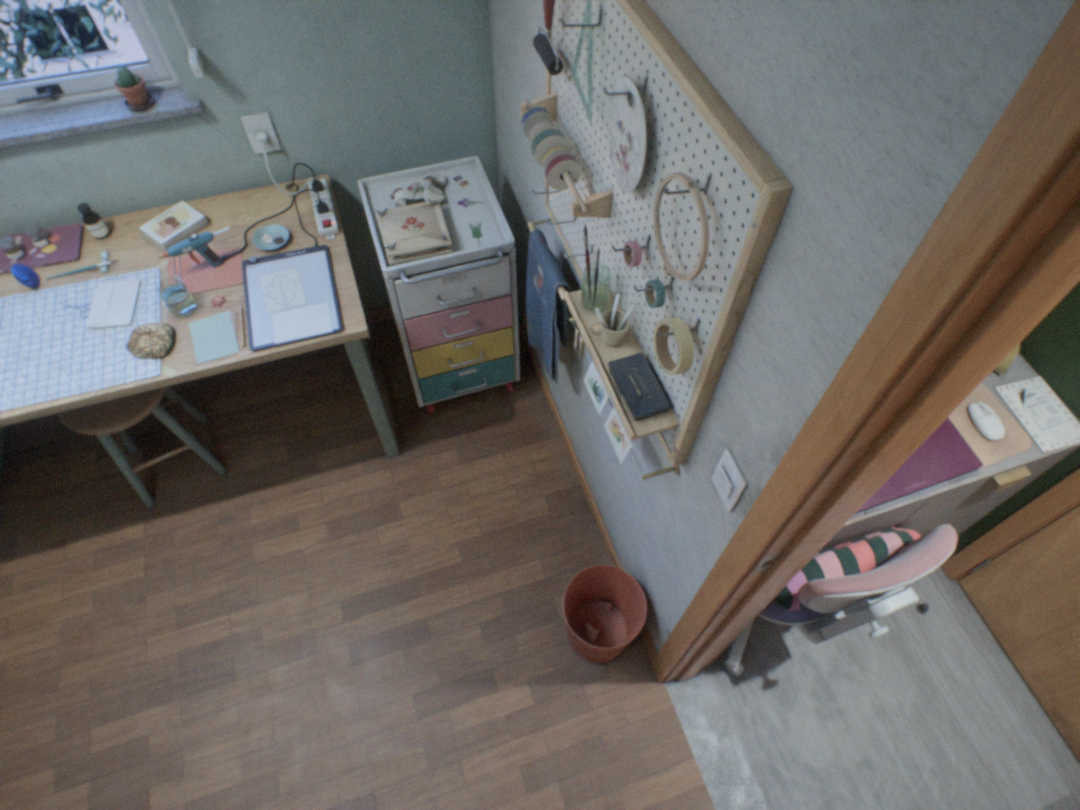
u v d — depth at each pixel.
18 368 1.724
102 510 2.322
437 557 2.257
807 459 0.914
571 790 1.898
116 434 2.259
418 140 2.190
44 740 1.939
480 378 2.410
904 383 0.725
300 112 1.988
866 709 2.029
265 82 1.887
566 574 2.234
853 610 1.553
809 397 0.897
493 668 2.070
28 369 1.723
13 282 1.886
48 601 2.152
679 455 1.353
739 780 1.920
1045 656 1.974
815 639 1.725
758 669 2.085
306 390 2.607
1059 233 0.556
